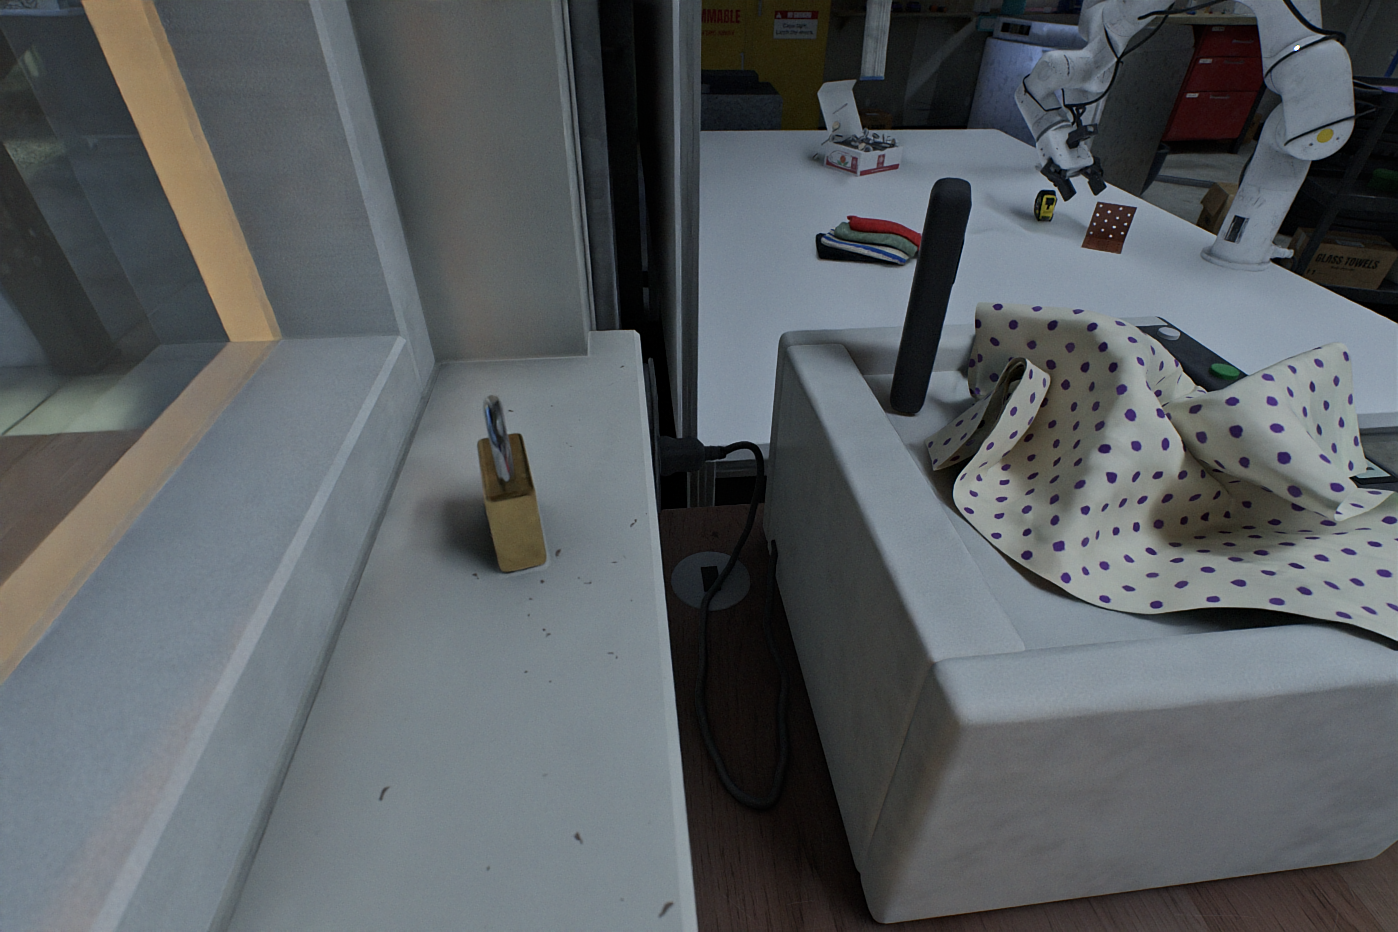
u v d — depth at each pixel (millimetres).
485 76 349
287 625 235
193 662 206
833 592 458
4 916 152
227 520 256
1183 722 312
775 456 625
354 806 213
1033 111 1579
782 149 2220
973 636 321
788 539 586
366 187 336
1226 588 356
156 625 217
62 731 187
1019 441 474
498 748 229
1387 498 394
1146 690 301
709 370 1056
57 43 4521
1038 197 1673
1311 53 1172
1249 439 371
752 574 667
